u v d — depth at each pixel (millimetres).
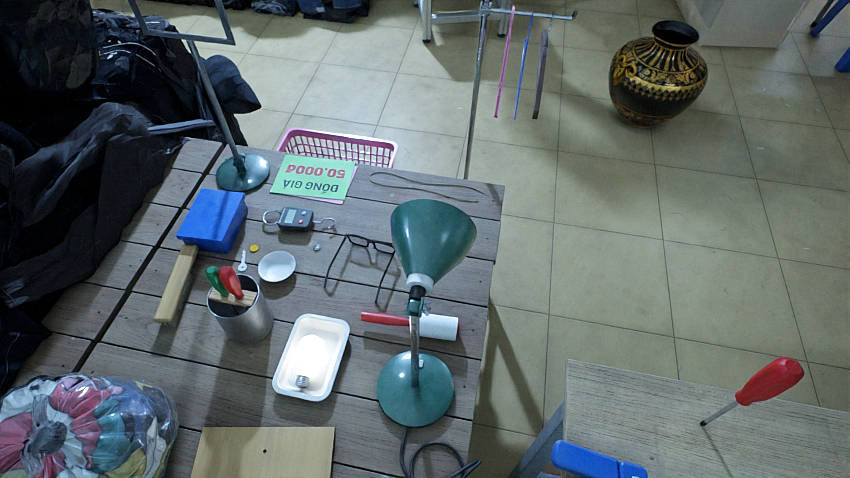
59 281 1126
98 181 1214
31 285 1080
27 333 1067
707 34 2526
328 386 1011
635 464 617
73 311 1139
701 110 2267
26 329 1066
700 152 2101
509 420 1431
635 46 2027
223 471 924
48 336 1096
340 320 1101
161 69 1501
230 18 2741
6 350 1028
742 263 1760
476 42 2600
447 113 2254
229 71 1728
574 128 2193
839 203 1930
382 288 1183
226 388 1032
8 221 1039
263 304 1051
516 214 1895
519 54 2534
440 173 2026
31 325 1073
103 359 1070
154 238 1267
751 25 2485
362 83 2388
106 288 1176
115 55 1389
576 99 2315
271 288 1178
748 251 1791
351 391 1028
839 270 1742
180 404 1012
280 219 1270
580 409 679
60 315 1133
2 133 1024
